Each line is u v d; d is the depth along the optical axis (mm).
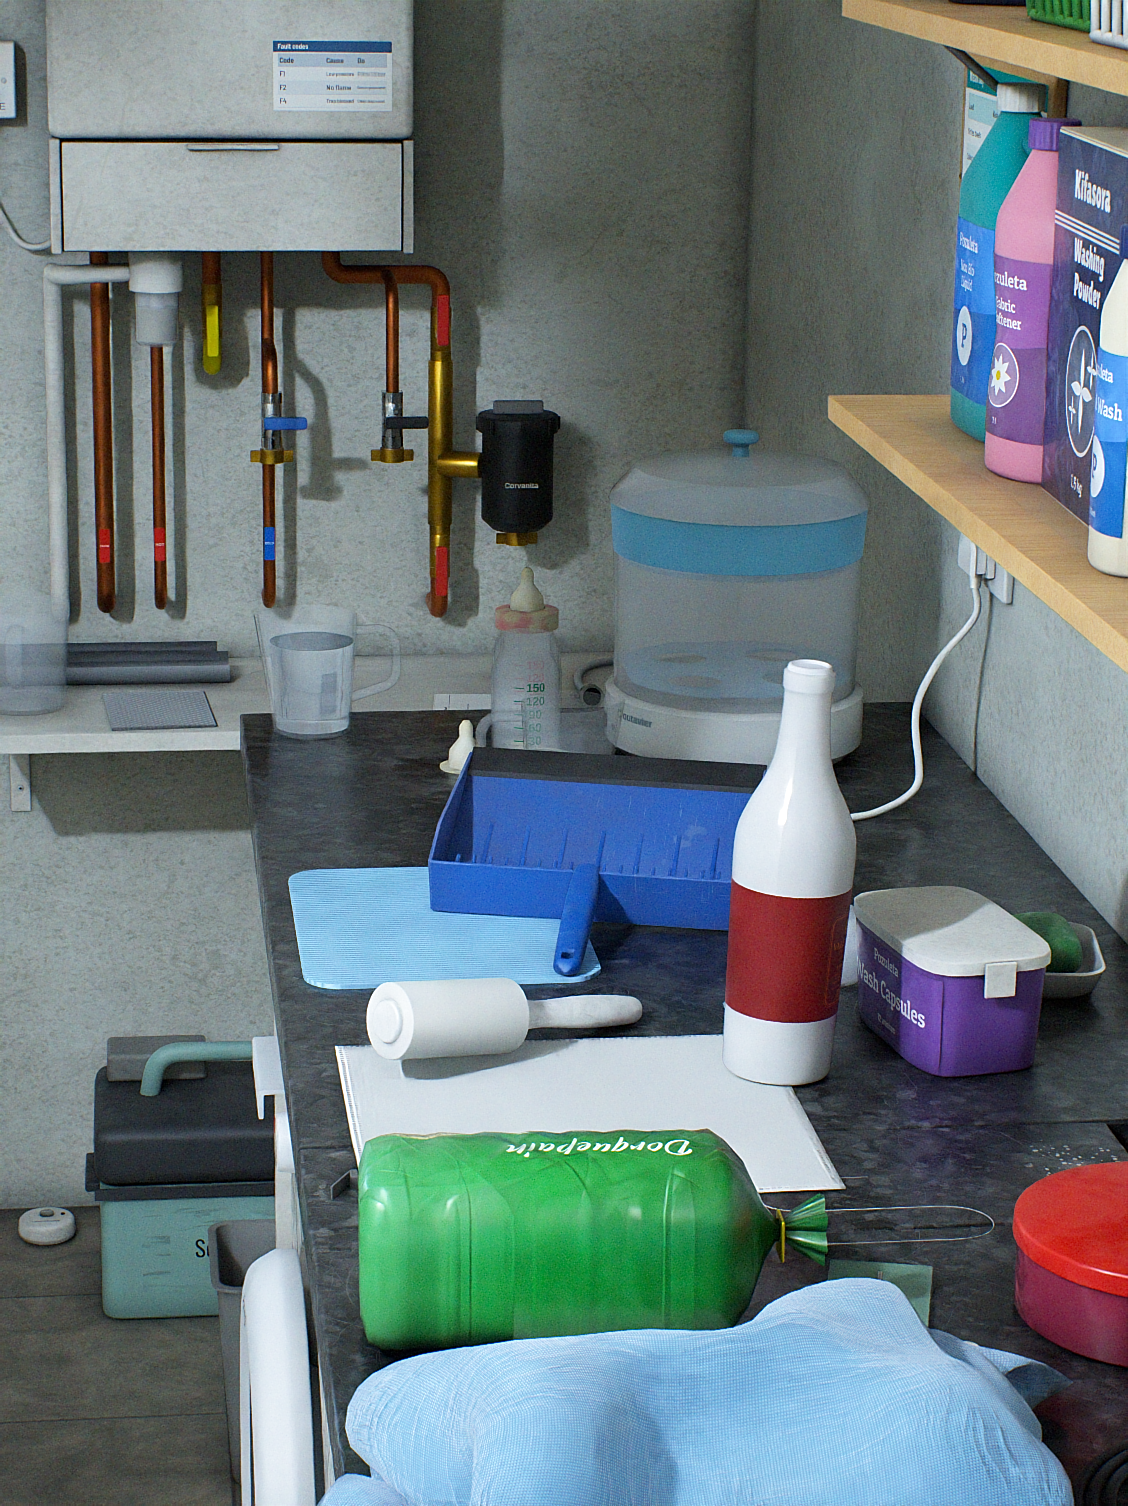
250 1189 3960
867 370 3446
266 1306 2486
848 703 3025
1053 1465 1596
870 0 2398
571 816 2696
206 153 3706
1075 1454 1763
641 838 2670
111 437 3986
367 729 3144
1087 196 2088
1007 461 2242
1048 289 2193
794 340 3821
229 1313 3528
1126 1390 1836
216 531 4110
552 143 4037
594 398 4125
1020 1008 2285
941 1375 1614
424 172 4027
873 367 3418
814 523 2942
